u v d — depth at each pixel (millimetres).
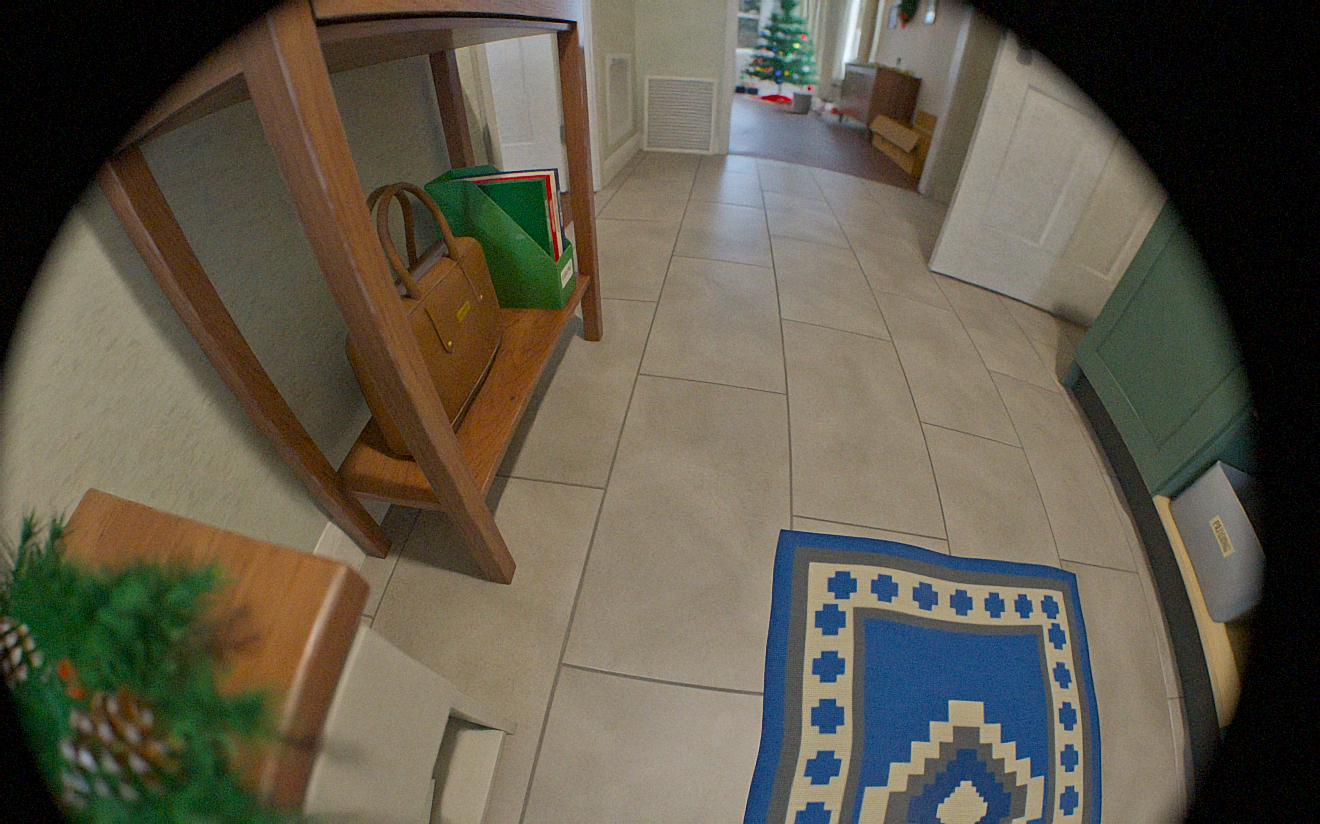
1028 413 896
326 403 581
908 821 468
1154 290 549
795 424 855
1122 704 500
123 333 247
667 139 2035
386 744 236
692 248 1279
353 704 204
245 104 259
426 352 491
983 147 834
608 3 1071
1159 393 587
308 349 516
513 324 761
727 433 843
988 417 880
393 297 301
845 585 668
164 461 330
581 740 567
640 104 1902
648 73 1722
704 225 1395
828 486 775
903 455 814
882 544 704
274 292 425
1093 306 1112
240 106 255
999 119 735
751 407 880
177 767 99
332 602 188
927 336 1048
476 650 636
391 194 380
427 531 745
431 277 497
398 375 340
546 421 870
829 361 965
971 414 883
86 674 97
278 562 196
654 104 1870
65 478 217
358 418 664
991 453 819
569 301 795
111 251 204
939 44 1796
